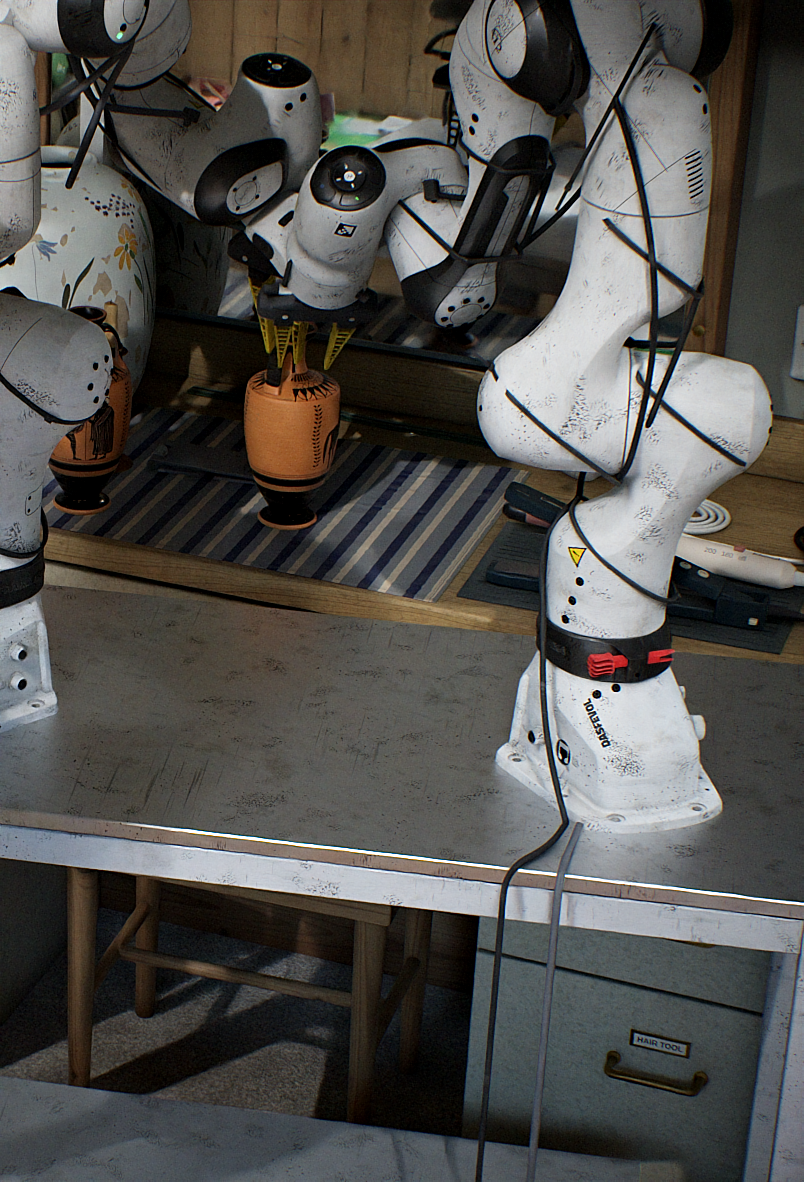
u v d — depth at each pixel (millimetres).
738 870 2742
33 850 2825
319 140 3157
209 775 2875
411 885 2764
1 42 2723
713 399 2729
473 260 2964
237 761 2901
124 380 3407
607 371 2724
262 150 3096
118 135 3153
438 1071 3888
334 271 3074
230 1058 3904
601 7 2652
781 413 3596
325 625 3164
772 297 3546
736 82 3387
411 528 3459
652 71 2645
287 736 2947
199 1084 3851
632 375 2740
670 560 2819
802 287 3528
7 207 2771
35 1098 3369
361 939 3525
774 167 3487
